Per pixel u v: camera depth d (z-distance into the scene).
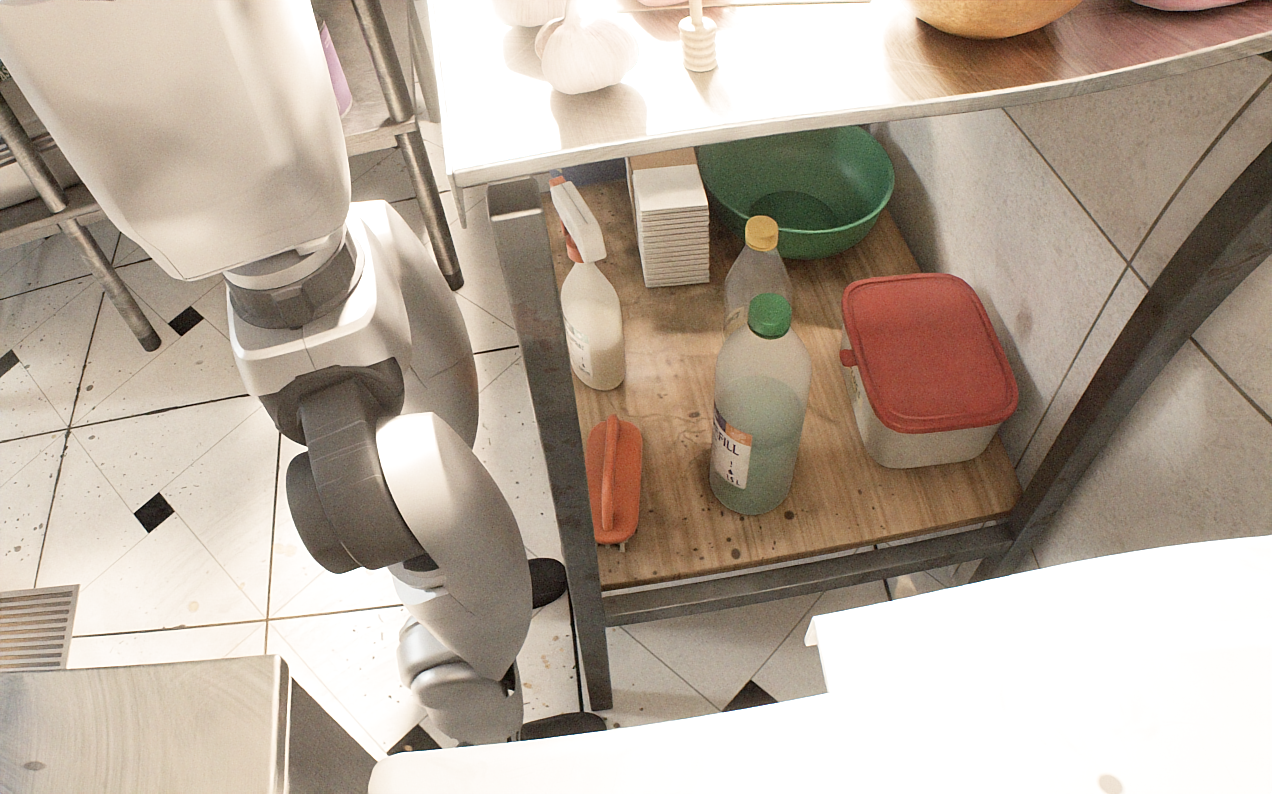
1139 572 0.272
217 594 1.396
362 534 0.570
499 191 0.482
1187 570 0.267
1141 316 0.530
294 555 1.398
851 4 0.442
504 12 0.486
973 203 0.831
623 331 1.063
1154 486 0.594
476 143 0.449
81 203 1.461
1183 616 0.260
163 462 1.589
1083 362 0.670
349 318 0.564
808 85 0.409
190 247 0.478
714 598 0.859
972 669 0.262
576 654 1.176
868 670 0.291
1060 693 0.245
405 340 0.604
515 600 0.677
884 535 0.817
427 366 0.796
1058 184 0.659
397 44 1.474
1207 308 0.495
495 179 0.444
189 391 1.673
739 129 0.409
